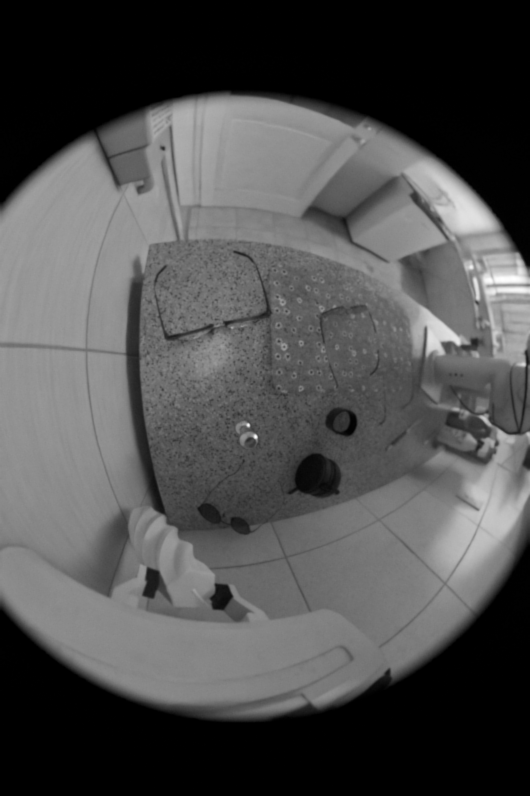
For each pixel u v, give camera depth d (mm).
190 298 239
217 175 503
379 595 125
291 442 318
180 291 233
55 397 98
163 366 254
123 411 238
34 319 61
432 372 351
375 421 351
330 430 321
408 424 386
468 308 762
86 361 144
